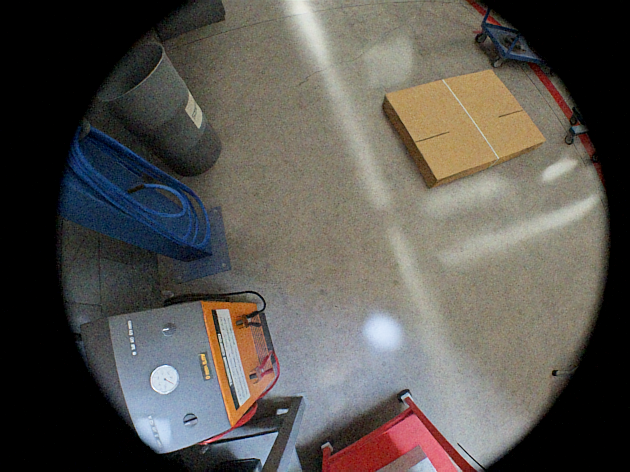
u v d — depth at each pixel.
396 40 1.759
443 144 1.357
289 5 1.915
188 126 1.134
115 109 0.852
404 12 1.882
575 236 1.311
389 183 1.404
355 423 1.067
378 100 1.577
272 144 1.482
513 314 1.195
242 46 1.753
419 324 1.191
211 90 1.621
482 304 1.213
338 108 1.557
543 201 1.374
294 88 1.610
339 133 1.502
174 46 1.795
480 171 1.428
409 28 1.810
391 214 1.352
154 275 1.222
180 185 0.935
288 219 1.346
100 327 0.472
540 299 1.213
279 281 1.253
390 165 1.437
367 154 1.459
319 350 1.161
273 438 0.864
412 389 1.106
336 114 1.543
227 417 0.544
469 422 1.054
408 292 1.234
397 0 1.944
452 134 1.378
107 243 0.944
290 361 1.147
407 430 0.871
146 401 0.457
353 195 1.385
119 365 0.454
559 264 1.265
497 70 1.688
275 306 1.219
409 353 1.153
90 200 0.563
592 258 1.270
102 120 1.019
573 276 1.243
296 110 1.555
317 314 1.207
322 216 1.350
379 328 1.187
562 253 1.282
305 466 1.009
